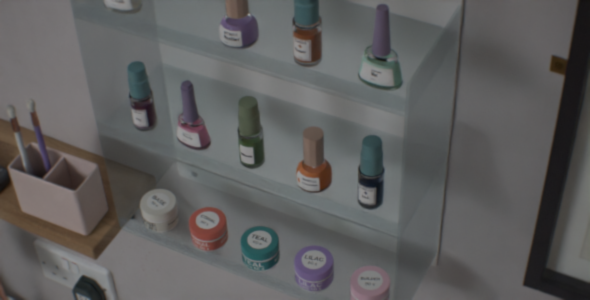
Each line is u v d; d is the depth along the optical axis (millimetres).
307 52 847
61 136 1316
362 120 1025
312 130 930
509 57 889
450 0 874
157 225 1120
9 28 1216
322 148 935
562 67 865
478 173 1001
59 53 1200
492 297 1116
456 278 1124
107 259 1473
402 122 1000
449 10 882
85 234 1194
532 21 851
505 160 972
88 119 1261
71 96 1246
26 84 1277
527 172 969
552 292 1018
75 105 1255
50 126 1314
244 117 944
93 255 1191
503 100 925
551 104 900
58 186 1150
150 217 1112
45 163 1190
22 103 1311
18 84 1286
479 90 931
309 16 824
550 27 846
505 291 1099
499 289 1101
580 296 1002
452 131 981
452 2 875
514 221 1021
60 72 1224
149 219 1116
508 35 874
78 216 1172
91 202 1180
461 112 960
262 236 1080
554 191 926
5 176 1254
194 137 998
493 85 919
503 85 913
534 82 893
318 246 1068
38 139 1162
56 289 1624
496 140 961
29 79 1267
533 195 985
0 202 1243
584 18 788
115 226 1215
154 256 1402
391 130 1015
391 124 1009
